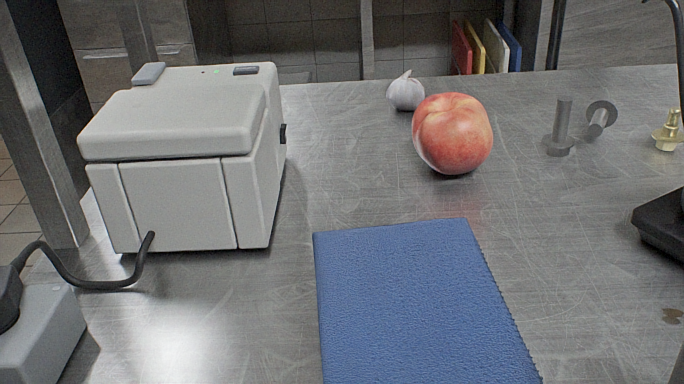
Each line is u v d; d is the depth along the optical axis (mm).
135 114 499
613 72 838
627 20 1920
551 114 736
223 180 492
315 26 2584
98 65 2064
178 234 521
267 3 2533
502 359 406
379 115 767
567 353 412
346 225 561
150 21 1975
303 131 741
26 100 482
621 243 511
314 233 546
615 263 489
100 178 490
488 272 486
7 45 460
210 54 2246
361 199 598
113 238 525
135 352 440
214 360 428
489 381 391
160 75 608
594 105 686
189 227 517
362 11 1953
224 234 520
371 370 405
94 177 490
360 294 471
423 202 586
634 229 527
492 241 525
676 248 471
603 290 463
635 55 1984
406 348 420
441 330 433
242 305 476
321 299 469
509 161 644
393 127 734
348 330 438
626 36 1949
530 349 417
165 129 471
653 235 487
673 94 762
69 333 437
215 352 434
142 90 544
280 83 2588
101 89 2113
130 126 480
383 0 2516
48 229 546
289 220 575
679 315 434
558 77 835
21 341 392
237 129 465
